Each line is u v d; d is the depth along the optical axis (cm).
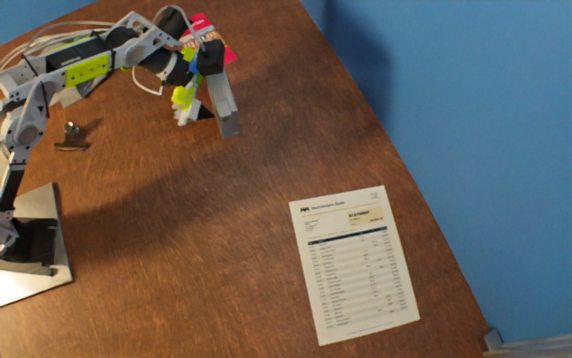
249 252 78.5
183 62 77.9
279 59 98.9
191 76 79.3
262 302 74.5
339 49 97.7
